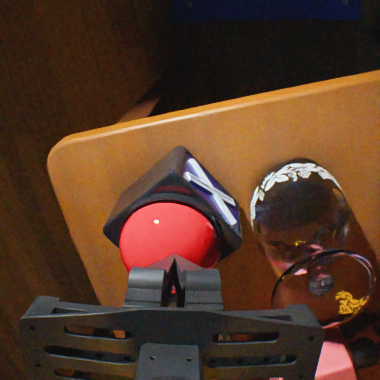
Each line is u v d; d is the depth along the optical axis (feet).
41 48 3.594
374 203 1.099
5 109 3.918
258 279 1.295
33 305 0.568
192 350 0.483
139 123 1.214
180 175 0.986
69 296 4.679
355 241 1.160
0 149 4.109
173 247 0.892
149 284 0.629
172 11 3.172
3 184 4.270
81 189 1.321
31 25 3.533
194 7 3.119
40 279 4.688
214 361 0.553
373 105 0.999
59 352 0.577
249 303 1.343
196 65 3.332
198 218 0.937
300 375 0.493
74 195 1.337
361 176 1.081
